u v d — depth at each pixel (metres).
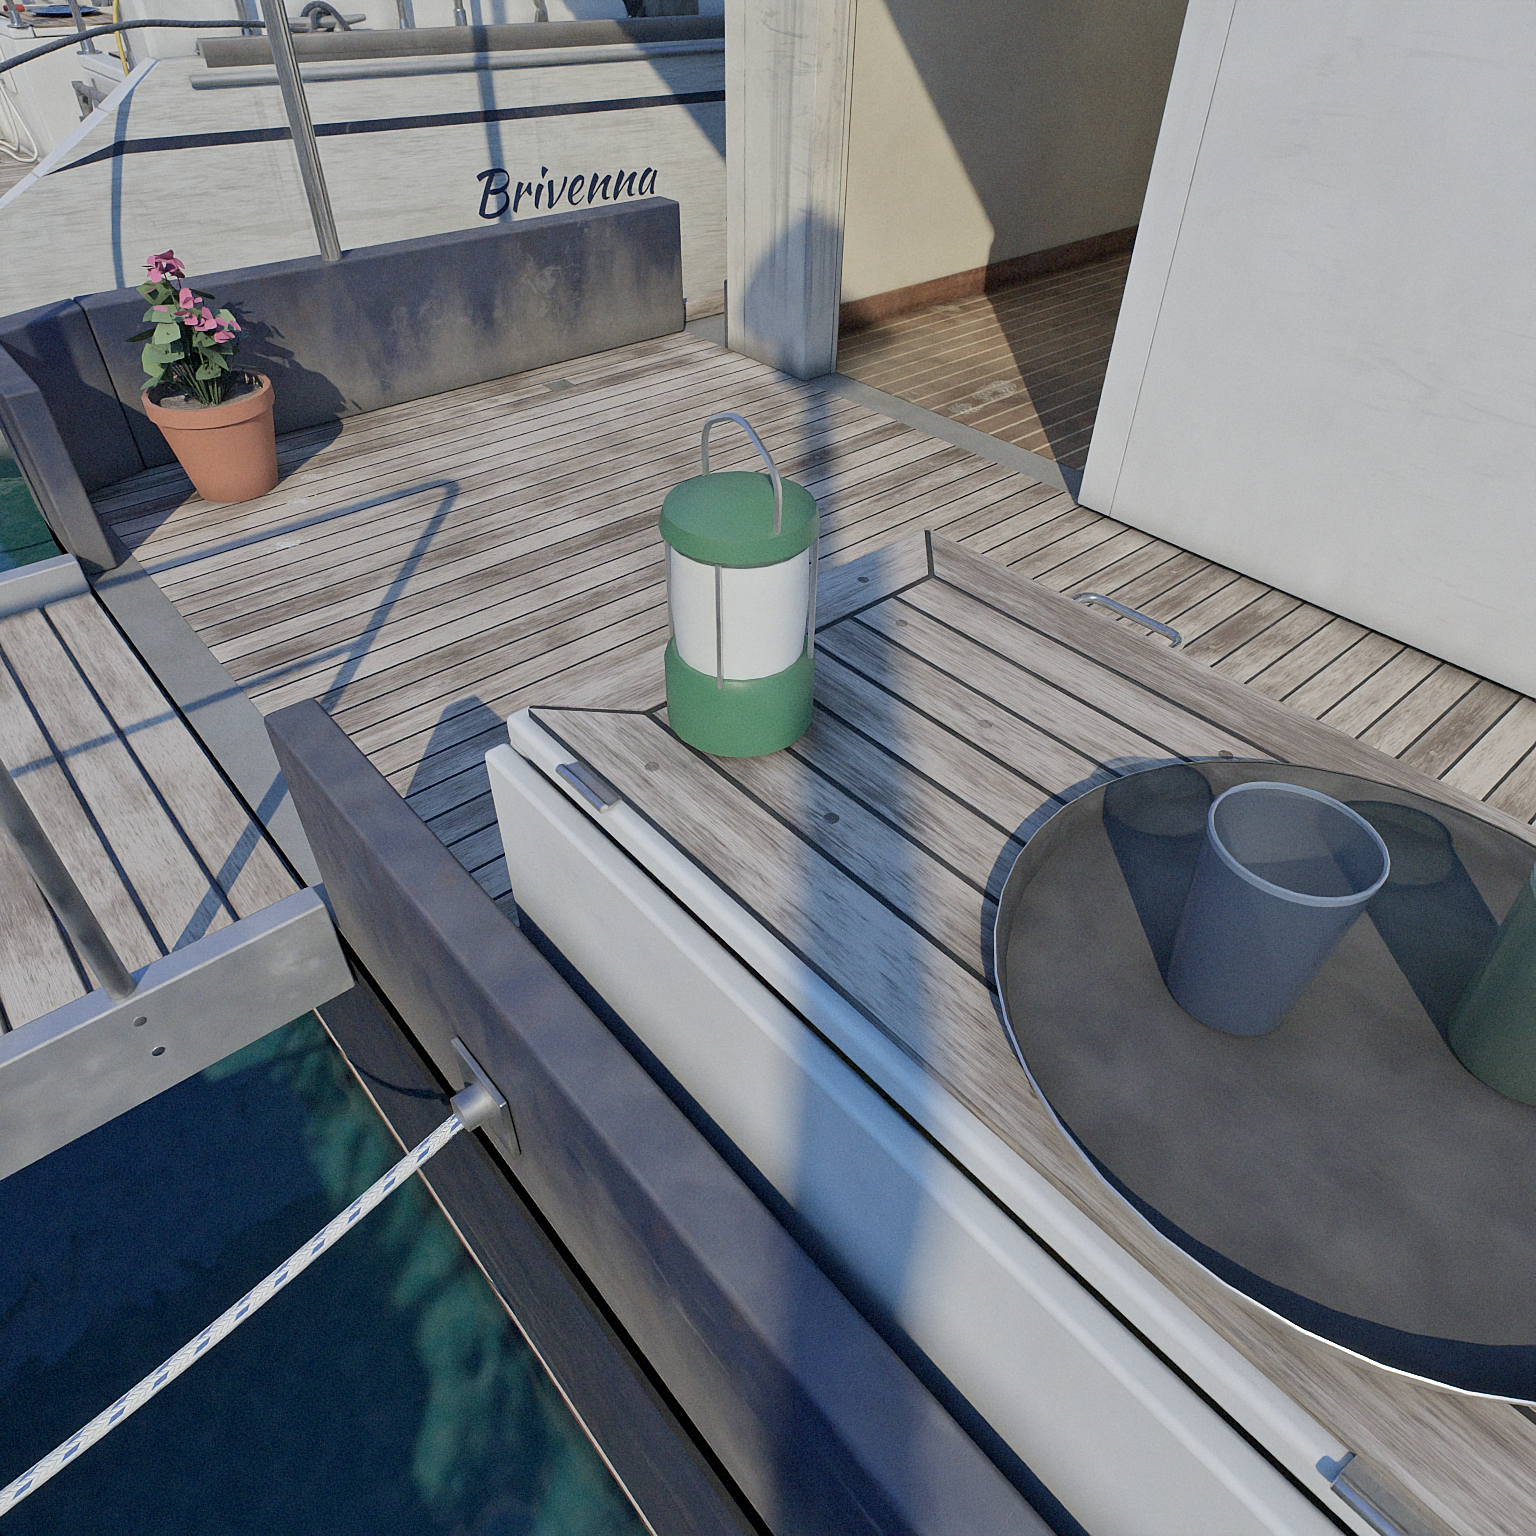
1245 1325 0.403
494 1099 0.808
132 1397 0.747
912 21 2.356
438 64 2.908
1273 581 1.703
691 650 0.624
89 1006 0.999
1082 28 2.717
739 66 2.165
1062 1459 0.491
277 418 2.117
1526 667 1.471
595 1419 1.350
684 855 0.603
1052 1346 0.453
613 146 3.312
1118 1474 0.456
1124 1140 0.458
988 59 2.559
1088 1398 0.448
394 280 2.134
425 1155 0.827
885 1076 0.503
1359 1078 0.484
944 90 2.516
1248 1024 0.506
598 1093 0.655
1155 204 1.595
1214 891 0.573
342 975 1.170
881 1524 0.522
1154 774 0.622
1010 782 0.645
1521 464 1.375
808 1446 0.565
